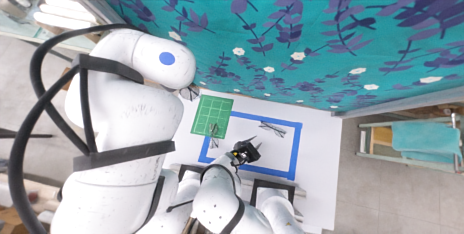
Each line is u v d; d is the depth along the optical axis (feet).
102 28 0.551
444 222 4.458
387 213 4.510
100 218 0.398
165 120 0.560
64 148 4.931
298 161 2.131
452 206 4.557
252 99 2.343
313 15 0.746
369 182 4.708
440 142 2.779
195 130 2.221
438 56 0.863
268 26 0.877
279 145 2.182
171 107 0.587
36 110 0.358
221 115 2.275
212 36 1.039
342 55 0.982
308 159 2.138
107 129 0.480
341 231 4.400
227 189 0.852
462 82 1.040
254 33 0.953
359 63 1.043
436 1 0.574
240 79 1.755
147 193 0.504
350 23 0.743
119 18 0.984
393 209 4.535
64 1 2.613
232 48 1.156
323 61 1.088
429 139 2.957
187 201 1.250
